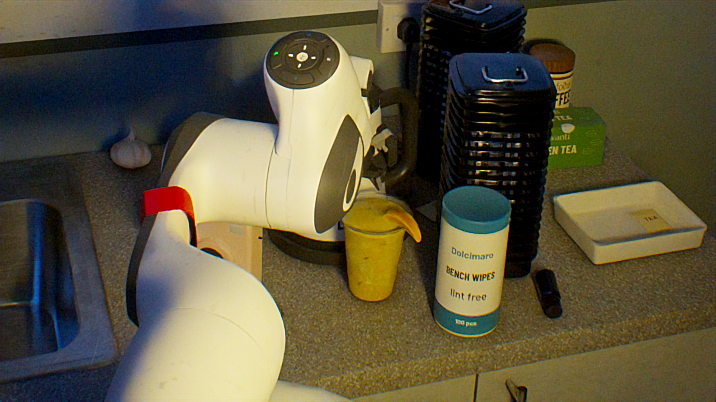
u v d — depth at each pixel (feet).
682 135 7.384
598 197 5.703
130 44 5.945
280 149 3.426
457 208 4.676
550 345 4.860
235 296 2.791
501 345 4.771
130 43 5.943
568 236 5.519
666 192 5.724
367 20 6.336
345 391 4.595
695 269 5.316
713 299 5.112
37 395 4.378
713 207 7.713
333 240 5.209
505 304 5.015
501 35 5.555
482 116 4.882
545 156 4.964
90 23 5.834
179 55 6.056
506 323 4.896
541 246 5.432
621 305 5.044
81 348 4.622
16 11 5.689
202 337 2.649
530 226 5.088
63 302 5.392
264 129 3.518
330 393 3.590
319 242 5.215
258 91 6.286
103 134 6.088
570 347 4.902
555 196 5.628
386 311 4.935
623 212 5.711
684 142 7.412
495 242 4.641
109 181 5.793
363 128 3.791
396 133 6.376
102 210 5.551
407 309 4.954
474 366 4.767
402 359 4.657
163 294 2.834
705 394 5.495
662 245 5.386
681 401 5.459
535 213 5.056
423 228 5.528
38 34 5.769
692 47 7.138
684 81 7.220
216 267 2.899
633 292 5.134
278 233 5.301
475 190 4.809
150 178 5.836
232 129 3.519
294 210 3.410
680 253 5.429
